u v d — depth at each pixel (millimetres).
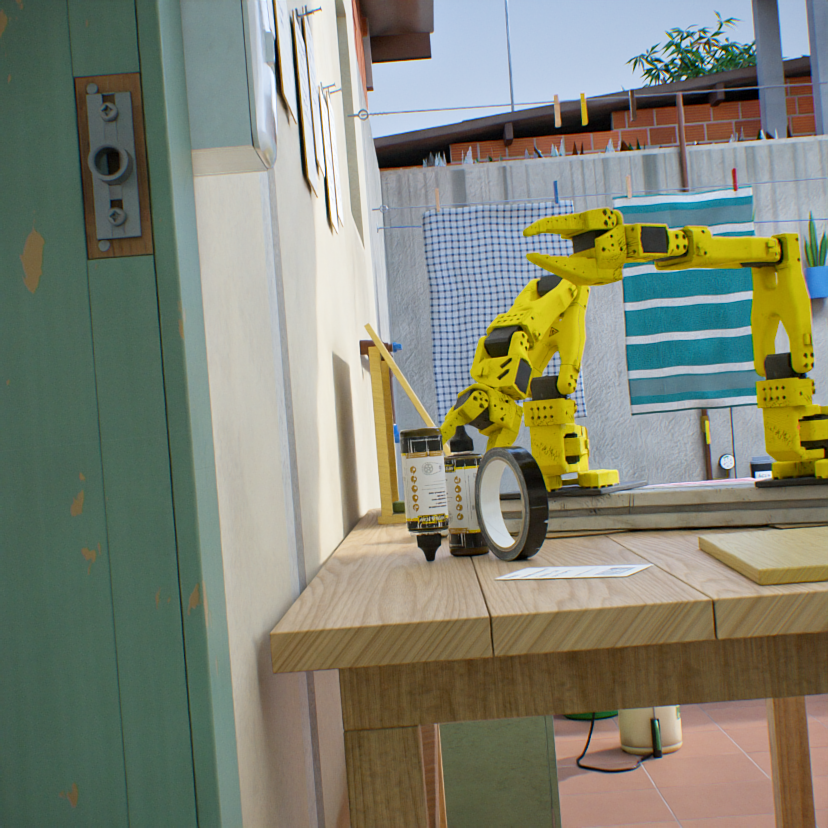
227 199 967
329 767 1401
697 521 1462
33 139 680
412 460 1327
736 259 1335
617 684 984
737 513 1439
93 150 666
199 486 688
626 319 4369
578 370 1526
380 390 1969
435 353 4374
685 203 4373
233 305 955
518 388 1422
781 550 1079
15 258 680
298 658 925
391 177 5941
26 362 679
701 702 983
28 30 681
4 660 677
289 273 1391
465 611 956
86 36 681
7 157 680
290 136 1532
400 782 985
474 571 1224
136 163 679
